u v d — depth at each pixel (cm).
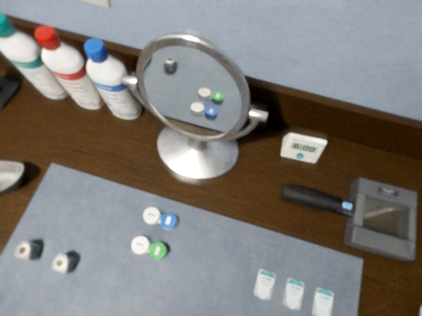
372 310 47.5
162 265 49.6
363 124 51.9
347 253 50.7
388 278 49.3
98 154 57.3
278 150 57.7
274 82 51.9
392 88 44.7
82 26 53.7
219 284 48.5
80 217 52.4
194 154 55.6
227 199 54.1
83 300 47.6
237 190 54.8
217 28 44.3
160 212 52.8
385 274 49.5
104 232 51.5
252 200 54.1
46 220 52.2
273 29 41.3
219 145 56.5
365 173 56.1
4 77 63.8
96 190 54.3
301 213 53.2
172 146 56.6
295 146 54.0
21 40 48.0
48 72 54.3
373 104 49.2
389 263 50.2
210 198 54.2
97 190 54.3
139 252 49.0
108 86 48.9
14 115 60.4
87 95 55.8
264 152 57.6
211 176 54.9
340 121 53.2
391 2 33.0
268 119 60.2
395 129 50.5
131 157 57.1
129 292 48.0
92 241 50.9
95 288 48.2
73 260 48.6
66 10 51.0
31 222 52.1
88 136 58.7
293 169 56.3
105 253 50.2
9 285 48.4
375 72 42.8
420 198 54.3
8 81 62.5
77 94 55.6
